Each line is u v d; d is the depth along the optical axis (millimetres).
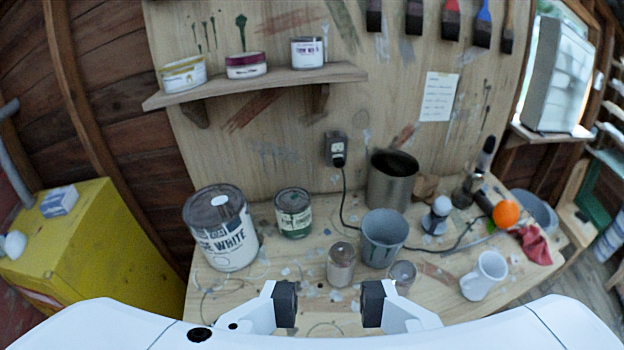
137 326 55
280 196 676
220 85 440
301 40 447
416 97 667
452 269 573
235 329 71
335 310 520
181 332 57
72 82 471
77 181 746
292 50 475
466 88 661
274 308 94
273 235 716
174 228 1004
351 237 697
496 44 560
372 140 745
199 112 546
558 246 999
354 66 518
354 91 635
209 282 585
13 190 501
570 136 713
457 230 680
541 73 578
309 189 834
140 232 833
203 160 698
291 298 93
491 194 799
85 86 537
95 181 653
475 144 819
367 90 638
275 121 659
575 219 1090
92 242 536
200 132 640
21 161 545
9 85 373
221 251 549
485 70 622
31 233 431
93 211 566
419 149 795
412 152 799
